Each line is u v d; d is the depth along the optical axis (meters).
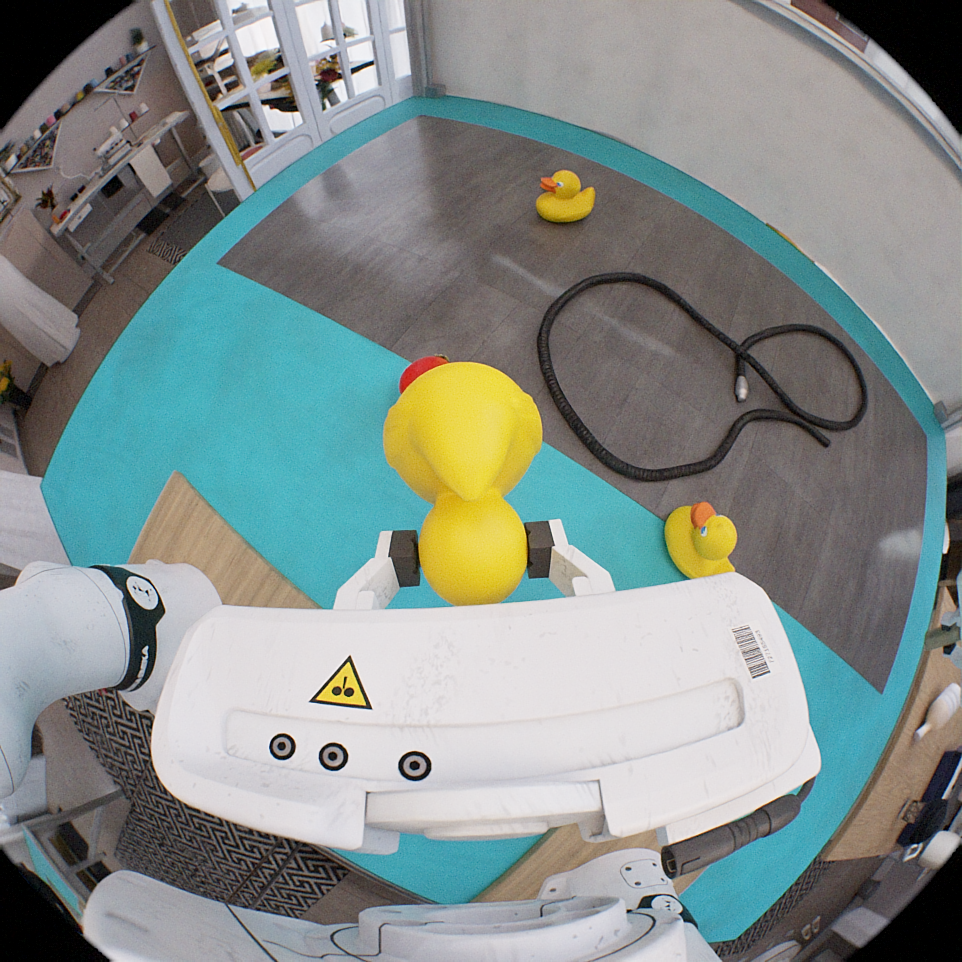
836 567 0.381
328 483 0.407
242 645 0.101
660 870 0.254
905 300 0.380
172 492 0.387
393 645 0.103
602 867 0.275
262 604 0.361
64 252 1.208
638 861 0.270
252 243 0.499
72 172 0.810
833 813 0.278
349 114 1.083
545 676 0.093
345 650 0.101
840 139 0.231
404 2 0.321
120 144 0.900
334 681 0.093
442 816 0.056
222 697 0.085
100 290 1.616
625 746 0.077
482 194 0.513
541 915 0.055
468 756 0.079
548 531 0.151
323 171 0.546
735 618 0.099
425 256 0.478
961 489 0.842
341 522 0.398
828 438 0.424
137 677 0.221
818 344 0.463
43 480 0.409
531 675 0.094
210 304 0.471
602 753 0.076
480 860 0.309
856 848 0.283
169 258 1.606
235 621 0.108
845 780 0.295
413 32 0.425
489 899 0.278
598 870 0.272
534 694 0.089
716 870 0.282
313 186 0.532
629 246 0.489
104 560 0.381
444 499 0.148
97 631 0.181
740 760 0.064
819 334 0.468
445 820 0.056
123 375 0.449
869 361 0.464
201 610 0.326
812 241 0.485
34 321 1.045
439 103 0.620
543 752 0.079
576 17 0.304
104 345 1.481
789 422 0.427
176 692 0.080
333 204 0.514
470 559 0.134
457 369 0.124
